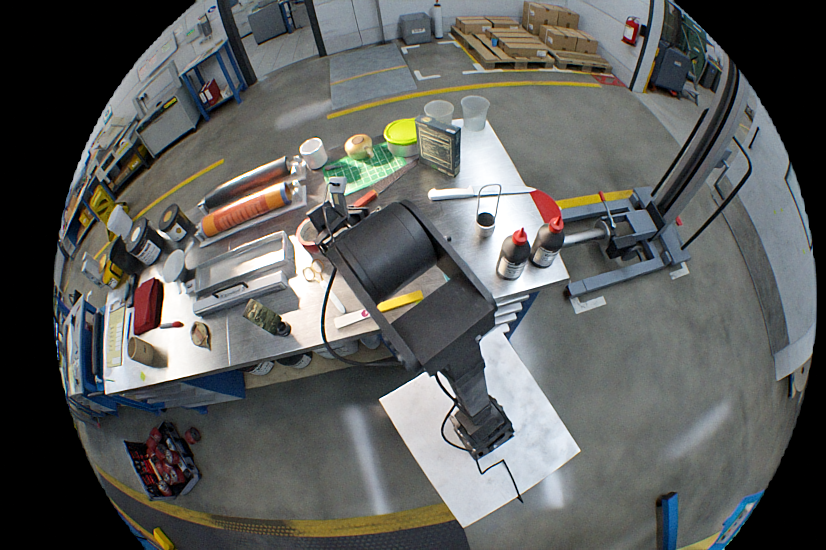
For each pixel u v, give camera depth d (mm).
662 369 1593
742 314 1654
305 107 2585
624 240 1599
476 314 248
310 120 2487
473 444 527
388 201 974
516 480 647
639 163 2173
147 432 1530
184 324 863
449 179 995
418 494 1450
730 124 727
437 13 2643
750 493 992
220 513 1359
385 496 1450
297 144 2370
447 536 1350
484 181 987
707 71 2611
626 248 1602
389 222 259
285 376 1520
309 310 859
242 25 3973
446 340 241
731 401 1436
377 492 1459
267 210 948
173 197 2340
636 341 1668
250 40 4116
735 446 1292
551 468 651
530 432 686
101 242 2354
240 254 938
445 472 664
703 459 1329
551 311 1763
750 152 1253
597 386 1597
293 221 971
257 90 2901
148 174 2630
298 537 1339
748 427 1316
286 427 1590
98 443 1369
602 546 1234
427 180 997
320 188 1013
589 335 1702
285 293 881
